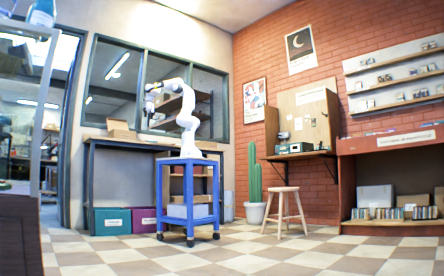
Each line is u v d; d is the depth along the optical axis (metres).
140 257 1.535
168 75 5.681
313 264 1.359
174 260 1.525
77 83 2.386
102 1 2.642
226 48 3.973
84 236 1.931
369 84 2.355
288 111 3.119
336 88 2.648
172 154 3.041
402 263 1.097
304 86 2.971
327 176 2.650
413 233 1.556
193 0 3.204
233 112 3.879
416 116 1.970
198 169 2.896
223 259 1.573
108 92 6.437
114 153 2.603
